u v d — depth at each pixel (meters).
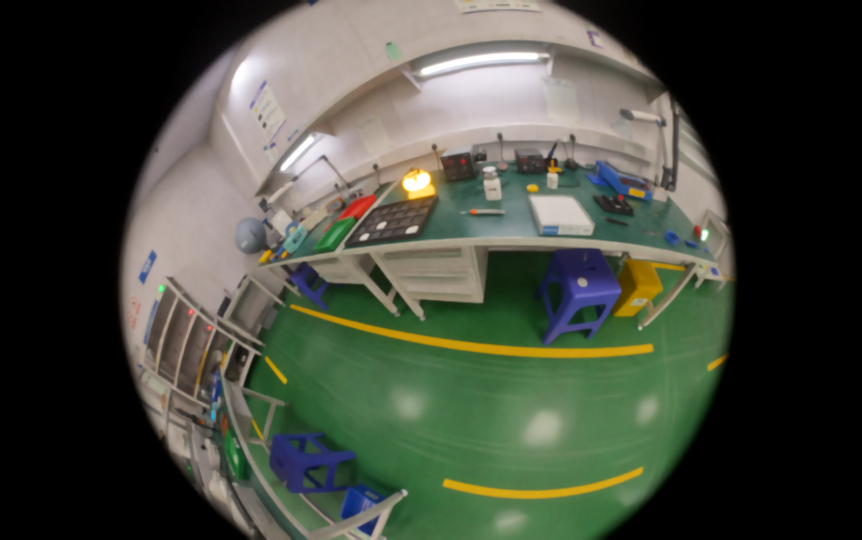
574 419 0.533
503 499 0.382
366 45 0.302
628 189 0.328
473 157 0.698
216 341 1.246
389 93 0.613
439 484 0.544
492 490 0.444
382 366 1.122
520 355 0.881
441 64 0.346
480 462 0.582
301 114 0.697
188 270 0.861
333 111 0.656
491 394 0.809
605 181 0.449
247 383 1.422
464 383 0.898
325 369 1.238
